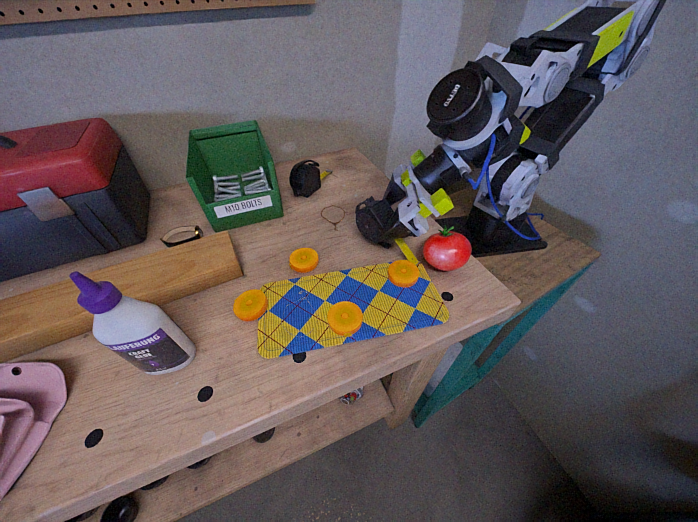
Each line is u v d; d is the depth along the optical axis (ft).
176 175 2.182
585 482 2.861
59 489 0.857
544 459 3.159
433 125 0.995
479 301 1.333
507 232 1.798
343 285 1.408
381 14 1.998
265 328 1.242
